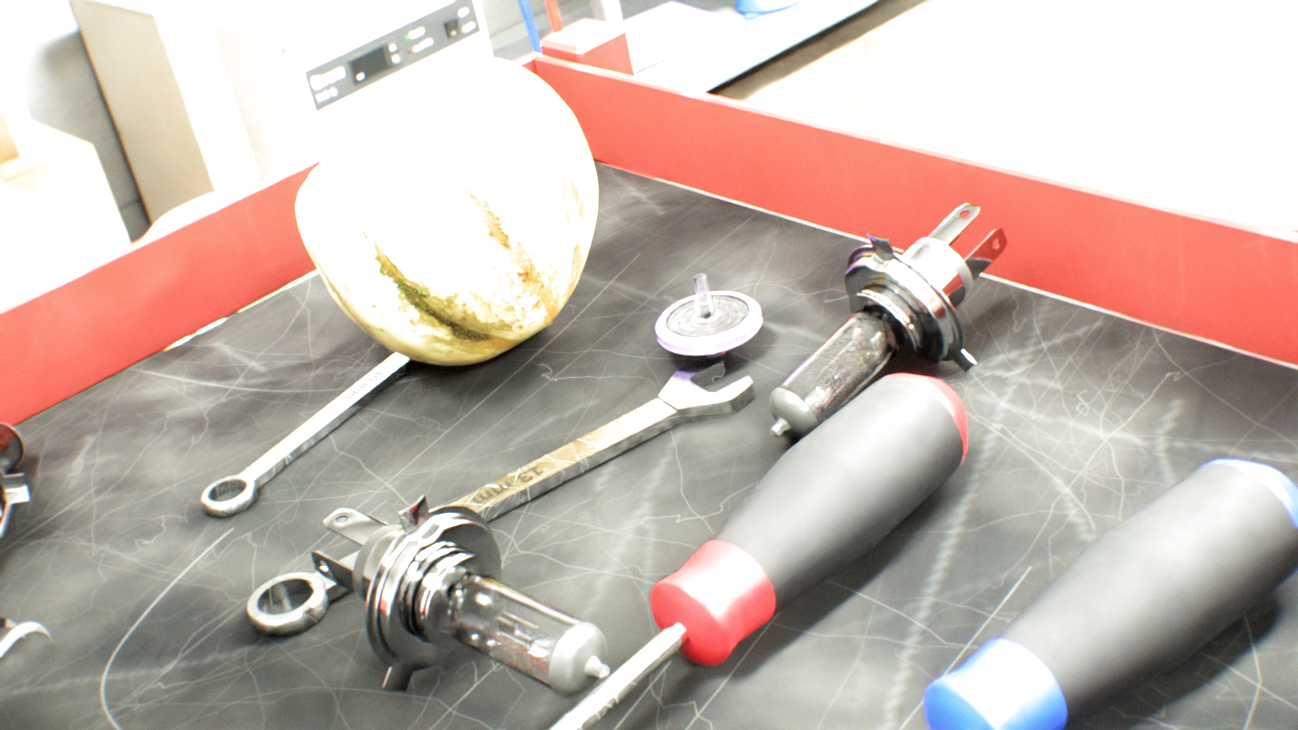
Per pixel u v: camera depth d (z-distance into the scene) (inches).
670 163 26.38
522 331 22.10
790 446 19.94
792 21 115.02
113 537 21.00
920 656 16.53
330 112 88.44
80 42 105.24
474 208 20.84
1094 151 98.25
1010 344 20.91
